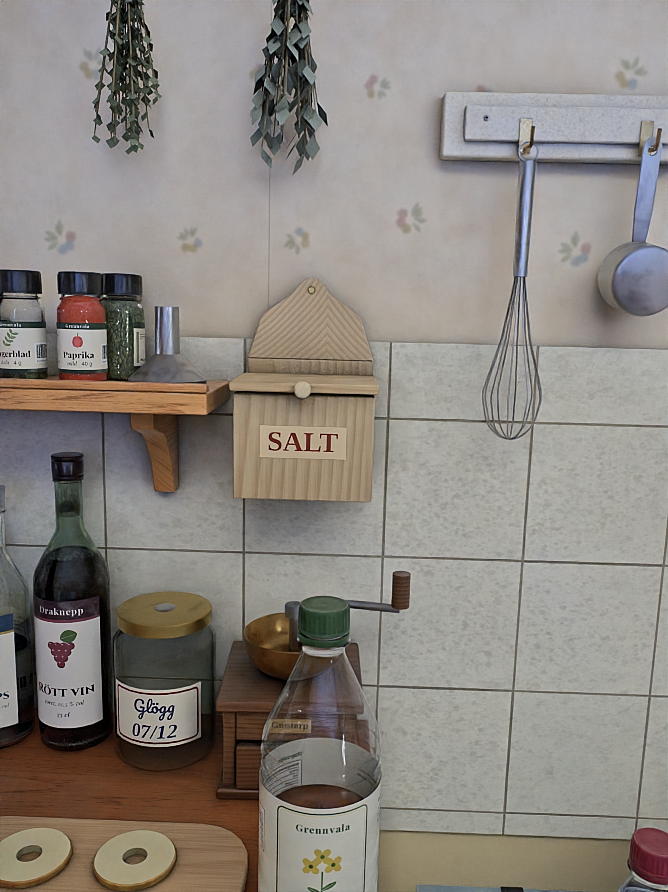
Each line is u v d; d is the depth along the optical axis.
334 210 0.795
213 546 0.854
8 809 0.711
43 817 0.681
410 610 0.861
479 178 0.785
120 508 0.849
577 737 0.882
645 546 0.840
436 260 0.801
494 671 0.871
